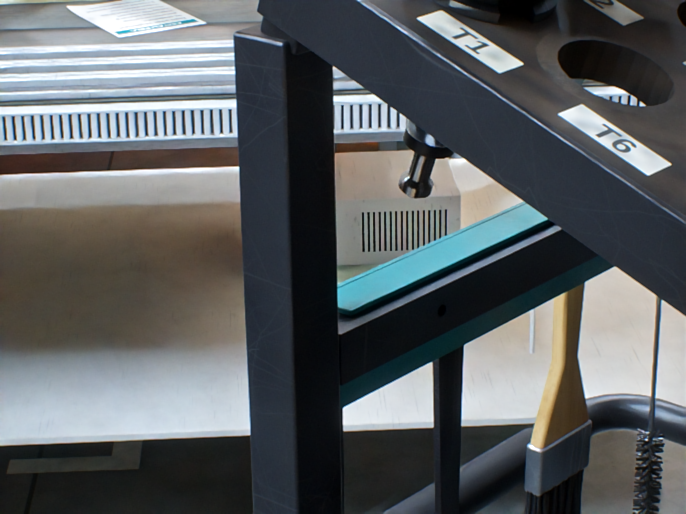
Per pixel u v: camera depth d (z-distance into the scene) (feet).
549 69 2.164
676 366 9.141
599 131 2.067
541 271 2.881
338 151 14.837
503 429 10.178
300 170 2.376
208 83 7.779
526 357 9.274
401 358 2.813
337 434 2.581
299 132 2.356
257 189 2.409
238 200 11.555
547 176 2.053
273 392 2.515
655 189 1.992
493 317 2.978
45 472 9.807
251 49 2.335
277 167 2.368
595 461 9.807
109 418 8.716
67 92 7.742
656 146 2.073
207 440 10.120
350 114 7.717
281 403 2.510
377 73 2.191
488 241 2.816
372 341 2.589
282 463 2.548
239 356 9.350
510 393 8.889
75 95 7.749
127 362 9.307
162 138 7.698
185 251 10.744
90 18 9.059
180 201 11.558
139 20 9.003
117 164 14.632
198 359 9.325
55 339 9.592
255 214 2.428
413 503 3.442
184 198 11.609
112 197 11.652
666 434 3.799
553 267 2.905
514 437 3.690
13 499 9.537
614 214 2.002
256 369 2.526
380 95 2.198
